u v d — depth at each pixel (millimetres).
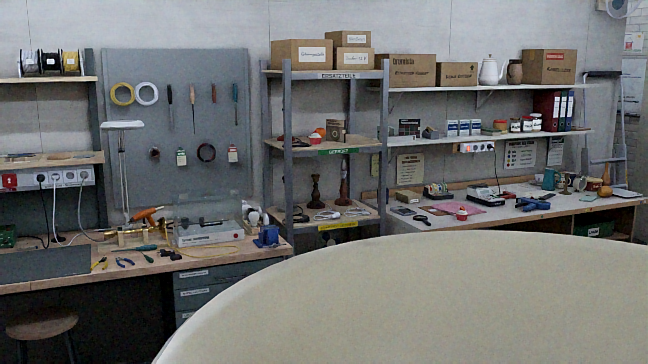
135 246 2632
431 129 3534
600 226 3673
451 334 251
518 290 249
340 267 230
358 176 3561
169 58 2934
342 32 2930
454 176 3856
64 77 2574
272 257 2666
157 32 2914
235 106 3083
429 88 3341
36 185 2584
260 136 3252
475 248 249
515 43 3826
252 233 2844
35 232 2858
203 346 167
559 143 4160
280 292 209
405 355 245
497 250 248
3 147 2742
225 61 3052
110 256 2542
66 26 2741
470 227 3050
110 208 3006
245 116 3160
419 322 249
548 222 3677
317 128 3241
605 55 4178
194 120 3053
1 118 2713
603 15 4089
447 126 3580
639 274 228
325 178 3473
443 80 3389
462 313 252
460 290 251
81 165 2644
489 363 247
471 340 251
